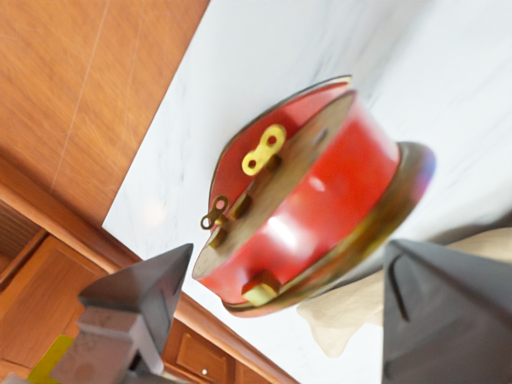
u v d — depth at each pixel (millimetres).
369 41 68
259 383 1730
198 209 132
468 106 73
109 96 97
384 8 62
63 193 149
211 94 87
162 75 87
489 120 75
